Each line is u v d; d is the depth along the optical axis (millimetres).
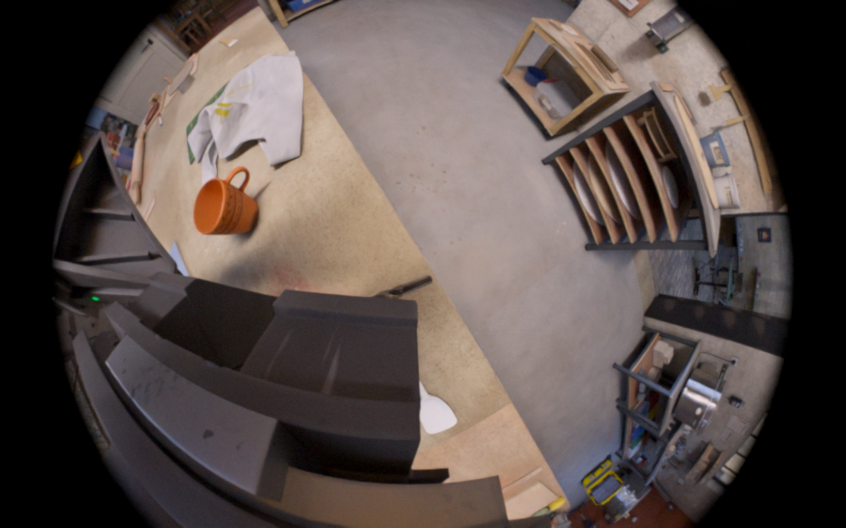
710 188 226
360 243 294
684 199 474
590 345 1221
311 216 286
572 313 1182
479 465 346
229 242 275
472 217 1086
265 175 272
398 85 991
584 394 1262
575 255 1153
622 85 457
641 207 610
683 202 469
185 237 261
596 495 1161
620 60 394
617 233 888
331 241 291
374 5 866
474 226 1091
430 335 312
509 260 1119
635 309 1251
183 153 238
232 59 217
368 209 292
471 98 1030
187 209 256
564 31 426
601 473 1335
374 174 1032
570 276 1160
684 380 582
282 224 282
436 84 1007
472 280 1111
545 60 799
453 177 1063
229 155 259
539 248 1128
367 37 923
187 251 264
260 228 279
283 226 283
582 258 1160
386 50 952
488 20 957
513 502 365
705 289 1511
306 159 277
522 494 363
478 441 338
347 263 295
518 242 1116
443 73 1002
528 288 1140
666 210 475
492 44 992
